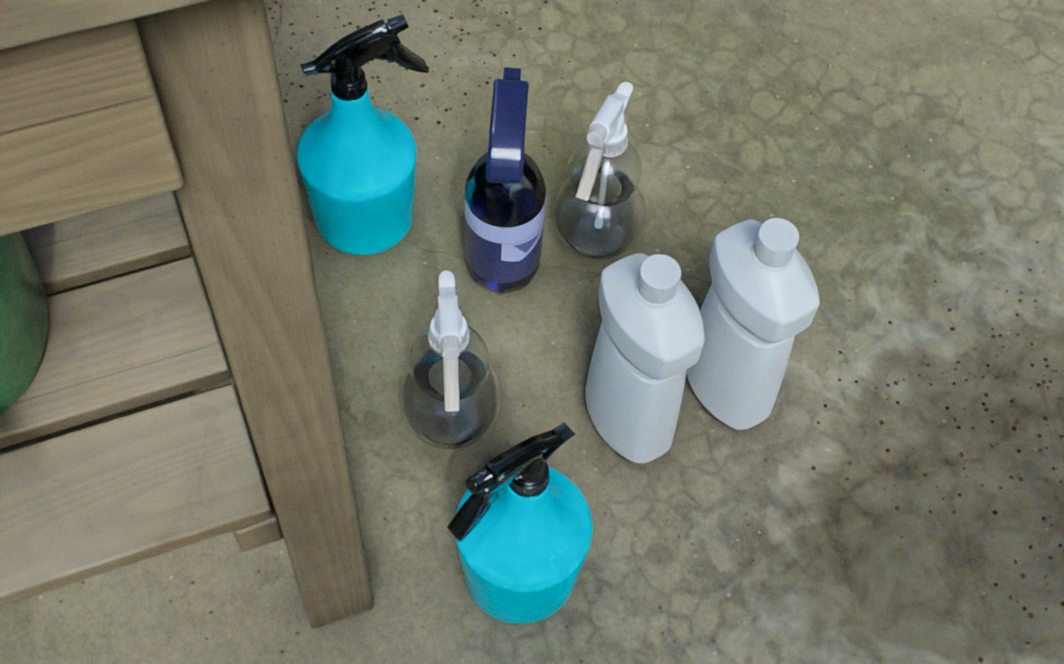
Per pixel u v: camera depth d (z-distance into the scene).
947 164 1.440
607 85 1.475
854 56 1.509
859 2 1.549
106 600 1.171
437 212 1.384
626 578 1.200
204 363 1.043
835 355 1.320
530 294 1.341
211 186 0.626
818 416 1.286
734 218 1.396
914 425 1.286
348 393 1.279
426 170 1.410
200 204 0.634
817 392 1.299
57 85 0.520
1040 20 1.546
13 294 0.961
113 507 0.982
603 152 1.208
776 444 1.270
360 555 1.063
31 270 1.014
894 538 1.228
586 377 1.297
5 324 0.956
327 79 1.464
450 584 1.190
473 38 1.501
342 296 1.331
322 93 1.454
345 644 1.161
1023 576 1.215
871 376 1.310
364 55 1.172
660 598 1.192
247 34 0.554
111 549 0.967
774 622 1.185
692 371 1.264
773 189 1.416
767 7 1.540
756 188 1.415
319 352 0.784
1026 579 1.214
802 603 1.195
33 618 1.161
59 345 1.046
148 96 0.542
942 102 1.482
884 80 1.494
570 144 1.434
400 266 1.351
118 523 0.977
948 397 1.302
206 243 0.660
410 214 1.346
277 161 0.628
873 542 1.226
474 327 1.319
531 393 1.286
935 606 1.198
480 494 0.980
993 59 1.515
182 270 1.083
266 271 0.698
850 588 1.203
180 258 1.111
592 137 1.169
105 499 0.985
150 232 1.100
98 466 0.998
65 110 0.533
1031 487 1.259
